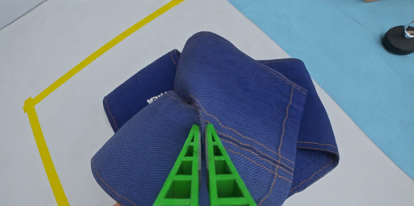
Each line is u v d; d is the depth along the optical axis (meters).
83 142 0.255
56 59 0.315
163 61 0.251
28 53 0.333
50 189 0.239
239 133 0.152
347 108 0.220
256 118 0.165
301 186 0.199
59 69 0.306
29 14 0.373
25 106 0.291
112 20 0.324
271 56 0.258
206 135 0.125
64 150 0.255
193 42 0.216
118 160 0.165
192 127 0.135
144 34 0.302
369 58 0.236
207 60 0.179
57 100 0.285
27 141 0.269
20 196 0.242
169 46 0.286
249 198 0.076
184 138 0.149
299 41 0.259
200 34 0.221
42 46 0.332
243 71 0.188
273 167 0.148
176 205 0.075
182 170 0.104
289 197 0.199
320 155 0.204
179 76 0.185
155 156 0.154
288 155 0.158
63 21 0.347
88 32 0.324
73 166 0.245
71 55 0.312
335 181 0.197
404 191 0.183
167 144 0.151
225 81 0.168
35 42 0.340
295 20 0.272
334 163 0.195
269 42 0.266
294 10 0.278
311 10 0.274
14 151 0.267
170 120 0.151
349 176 0.196
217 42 0.205
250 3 0.293
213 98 0.151
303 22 0.269
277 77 0.201
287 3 0.285
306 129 0.202
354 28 0.254
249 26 0.279
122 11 0.328
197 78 0.158
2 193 0.247
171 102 0.168
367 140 0.205
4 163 0.262
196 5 0.307
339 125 0.216
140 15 0.318
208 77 0.161
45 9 0.370
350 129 0.212
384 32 0.246
